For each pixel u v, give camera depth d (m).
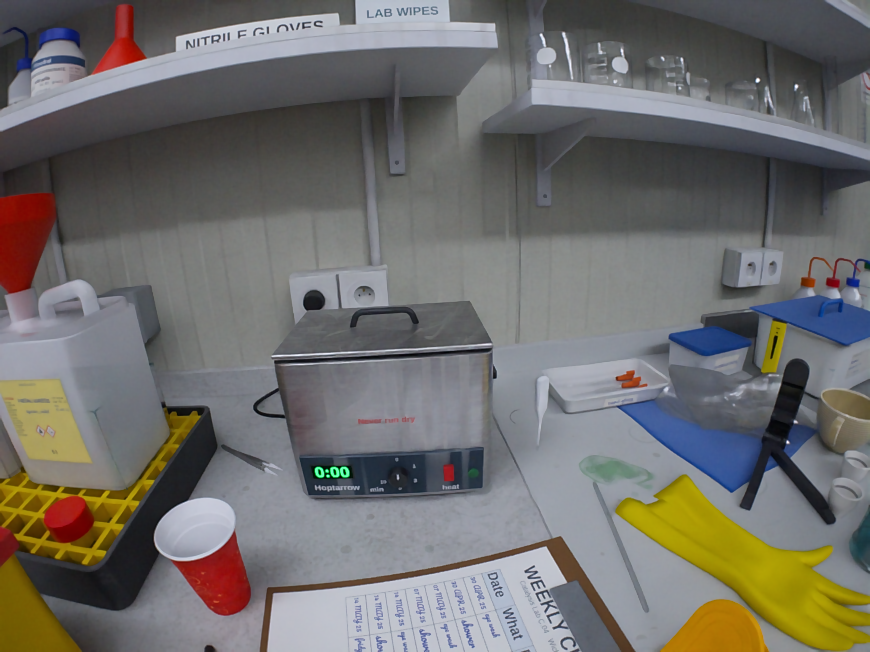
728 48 0.664
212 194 0.667
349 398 0.422
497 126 0.600
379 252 0.714
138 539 0.332
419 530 0.425
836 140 0.484
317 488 0.453
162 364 0.747
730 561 0.293
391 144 0.666
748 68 0.679
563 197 0.734
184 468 0.463
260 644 0.276
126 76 0.374
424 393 0.422
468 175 0.706
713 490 0.414
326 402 0.423
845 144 0.487
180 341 0.738
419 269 0.747
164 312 0.718
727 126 0.464
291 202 0.688
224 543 0.282
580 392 0.702
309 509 0.461
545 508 0.441
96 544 0.293
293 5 0.584
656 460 0.494
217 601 0.290
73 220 0.641
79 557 0.281
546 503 0.449
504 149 0.698
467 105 0.669
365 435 0.436
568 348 0.807
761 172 0.756
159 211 0.662
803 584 0.236
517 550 0.381
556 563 0.357
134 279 0.692
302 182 0.680
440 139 0.683
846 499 0.291
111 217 0.652
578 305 0.801
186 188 0.658
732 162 0.743
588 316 0.810
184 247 0.688
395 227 0.720
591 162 0.718
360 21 0.449
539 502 0.452
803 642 0.193
